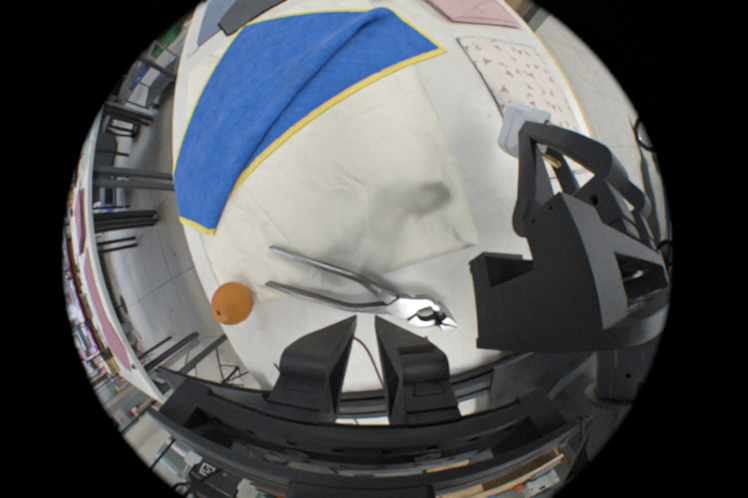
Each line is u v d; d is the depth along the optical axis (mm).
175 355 898
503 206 161
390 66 136
